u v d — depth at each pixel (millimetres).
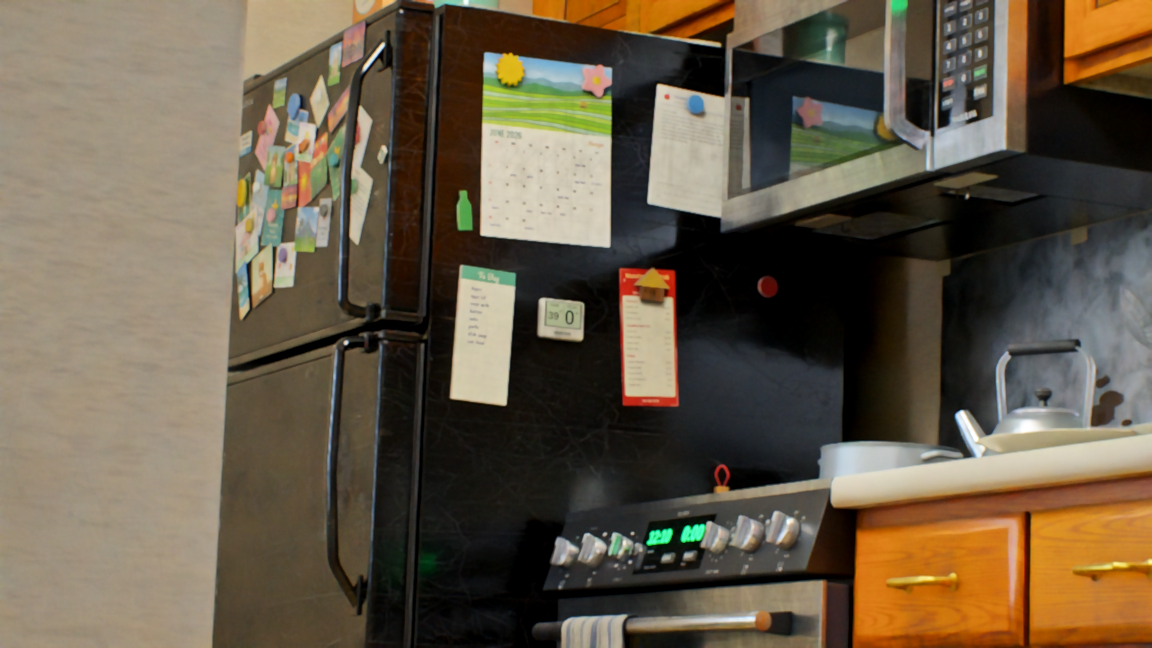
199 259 1904
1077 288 4252
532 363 4346
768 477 4503
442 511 4254
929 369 4600
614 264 4427
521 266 4357
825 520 3576
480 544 4275
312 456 4456
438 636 4228
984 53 3818
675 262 4474
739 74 4428
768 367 4526
